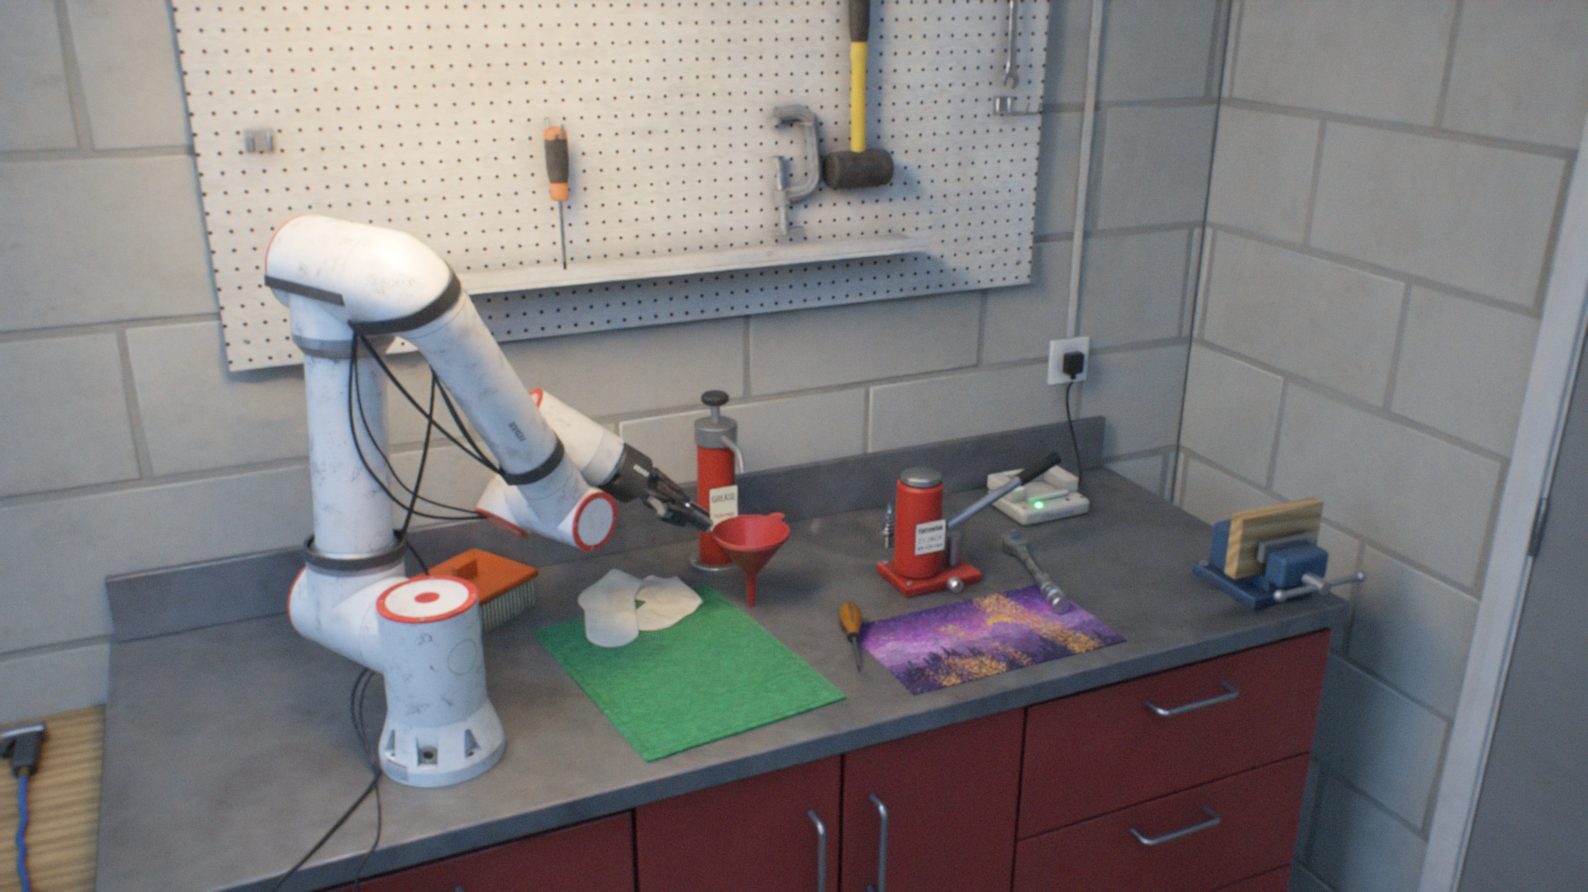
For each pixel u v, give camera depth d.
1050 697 1.818
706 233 2.035
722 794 1.652
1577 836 1.945
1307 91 2.204
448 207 1.859
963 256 2.245
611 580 2.055
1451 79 1.952
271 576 1.932
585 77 1.879
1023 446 2.443
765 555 1.920
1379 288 2.127
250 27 1.681
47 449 1.768
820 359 2.223
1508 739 2.030
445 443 1.999
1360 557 2.248
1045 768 1.882
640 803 1.585
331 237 1.464
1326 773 2.394
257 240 1.768
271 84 1.713
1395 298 2.102
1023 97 2.191
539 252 1.935
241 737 1.655
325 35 1.720
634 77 1.908
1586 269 1.792
